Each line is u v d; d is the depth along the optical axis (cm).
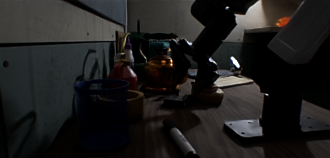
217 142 35.1
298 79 40.0
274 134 36.2
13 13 24.3
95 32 59.7
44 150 31.7
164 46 95.7
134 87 55.6
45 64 31.8
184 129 40.0
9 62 23.7
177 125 41.9
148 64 68.9
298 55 34.0
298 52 33.8
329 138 37.4
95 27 59.7
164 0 118.6
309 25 32.6
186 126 41.4
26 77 27.0
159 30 121.4
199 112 49.7
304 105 56.8
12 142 24.4
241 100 60.5
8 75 23.6
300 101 36.8
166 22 120.8
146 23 120.3
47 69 32.4
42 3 30.7
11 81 24.1
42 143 31.1
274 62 36.8
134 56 85.8
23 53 26.3
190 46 51.2
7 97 23.4
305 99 133.9
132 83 54.7
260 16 123.0
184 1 119.2
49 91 33.1
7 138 23.5
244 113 49.6
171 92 66.7
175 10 119.9
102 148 31.9
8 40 23.5
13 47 24.4
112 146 30.9
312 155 31.7
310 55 35.8
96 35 60.8
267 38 113.7
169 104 53.0
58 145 33.2
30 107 27.9
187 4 119.6
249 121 41.9
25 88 26.8
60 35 36.9
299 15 33.7
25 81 26.8
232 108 53.1
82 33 48.6
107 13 68.0
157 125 41.7
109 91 29.2
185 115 47.5
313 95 133.7
